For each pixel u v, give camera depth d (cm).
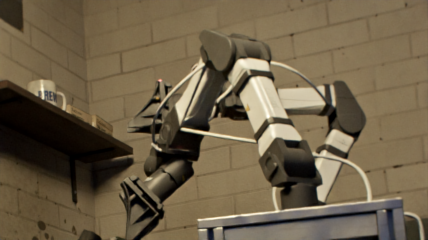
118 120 325.6
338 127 230.5
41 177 295.5
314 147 297.1
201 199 309.5
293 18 305.9
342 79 296.7
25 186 286.4
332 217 156.9
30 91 281.0
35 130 285.8
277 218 158.2
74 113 292.6
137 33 327.5
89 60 333.4
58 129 286.4
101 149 308.2
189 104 199.4
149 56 324.4
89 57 333.6
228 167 307.4
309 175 175.9
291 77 303.3
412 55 289.2
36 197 291.2
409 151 285.4
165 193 207.6
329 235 156.4
